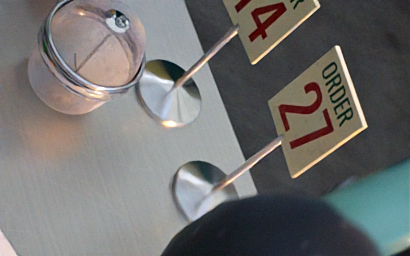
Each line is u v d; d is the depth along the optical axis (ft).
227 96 6.923
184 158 2.532
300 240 0.207
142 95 2.535
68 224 2.239
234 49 7.200
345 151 7.353
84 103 2.426
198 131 2.605
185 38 2.747
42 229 2.194
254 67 7.229
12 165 2.230
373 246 0.216
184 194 2.449
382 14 8.486
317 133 2.189
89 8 2.375
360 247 0.212
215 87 2.721
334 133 2.148
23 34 2.429
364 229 0.220
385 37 8.347
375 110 7.793
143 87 2.546
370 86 7.905
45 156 2.293
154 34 2.686
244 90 7.051
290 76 7.409
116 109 2.482
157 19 2.720
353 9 8.280
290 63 7.481
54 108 2.338
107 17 2.216
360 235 0.216
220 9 7.325
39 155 2.284
